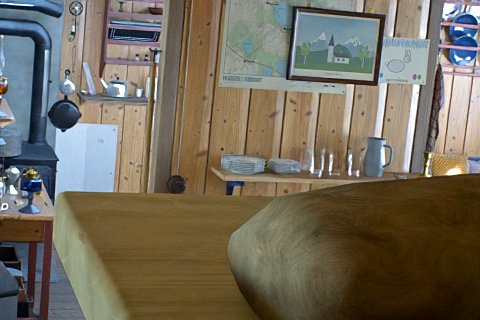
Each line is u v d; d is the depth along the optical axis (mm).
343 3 4344
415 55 4501
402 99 4528
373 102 4488
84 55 7530
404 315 230
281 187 4438
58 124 7451
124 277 285
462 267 234
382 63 4460
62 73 7508
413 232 243
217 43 4225
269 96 4333
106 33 7395
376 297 228
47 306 5194
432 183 276
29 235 5100
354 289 229
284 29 4288
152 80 4217
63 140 7601
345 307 229
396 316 230
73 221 345
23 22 6867
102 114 7666
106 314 272
